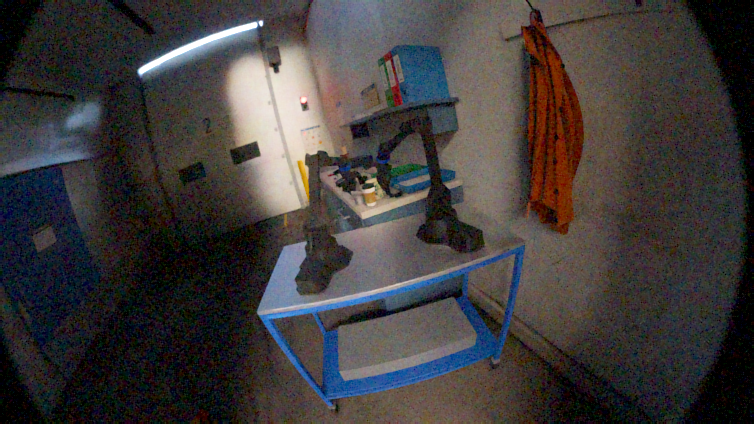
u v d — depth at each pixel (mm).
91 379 733
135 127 3057
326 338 1231
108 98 2458
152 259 3612
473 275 1477
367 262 801
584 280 644
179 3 1689
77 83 1395
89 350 1092
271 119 4049
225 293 2235
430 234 852
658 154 271
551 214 735
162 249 3648
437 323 1052
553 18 418
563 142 541
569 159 576
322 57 3294
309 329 1592
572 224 679
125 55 1923
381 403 945
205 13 2269
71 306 1090
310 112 4353
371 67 1896
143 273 3152
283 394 1059
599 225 554
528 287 989
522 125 790
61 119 1202
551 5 392
